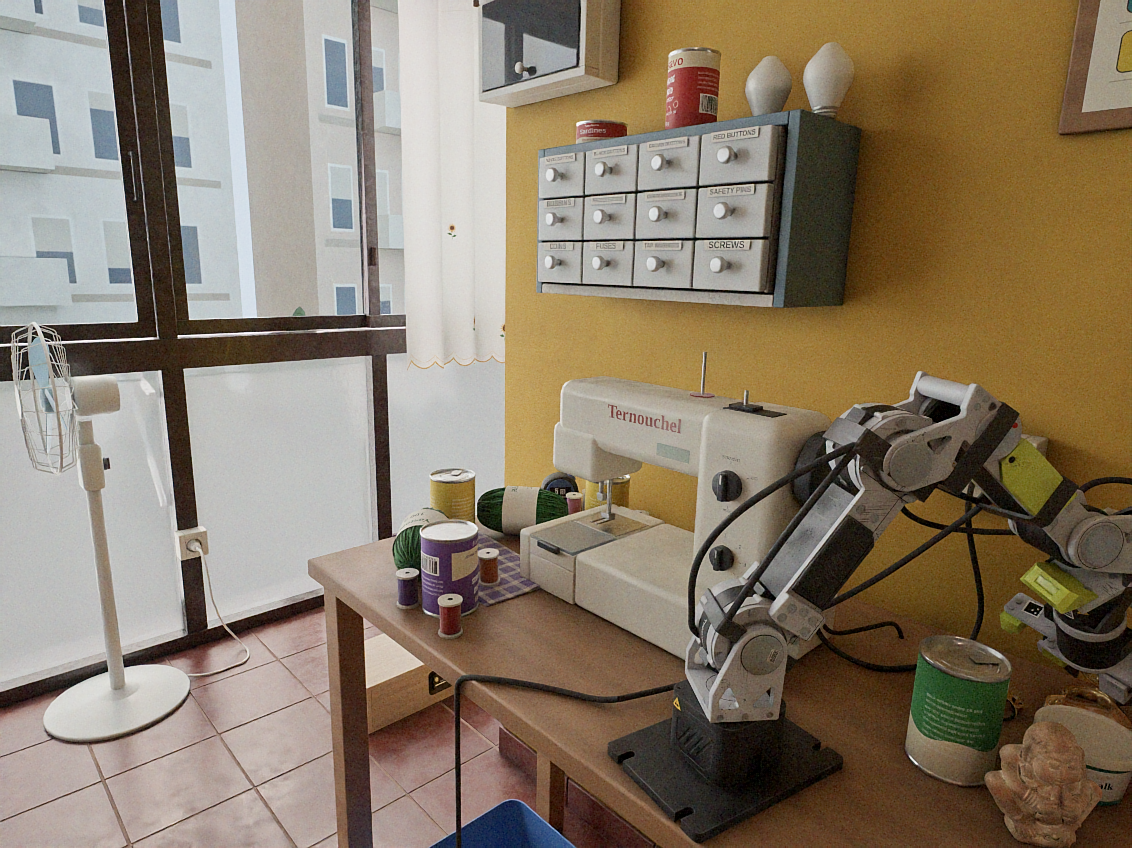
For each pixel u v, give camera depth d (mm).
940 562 950
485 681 774
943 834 577
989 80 836
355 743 1134
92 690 1964
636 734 677
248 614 2375
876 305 967
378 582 1008
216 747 1791
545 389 1496
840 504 600
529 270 1483
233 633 2239
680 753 649
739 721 606
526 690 759
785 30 1010
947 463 575
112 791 1635
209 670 2126
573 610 939
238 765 1731
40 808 1580
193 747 1789
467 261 2550
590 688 766
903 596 993
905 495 586
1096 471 810
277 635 2334
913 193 914
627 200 1032
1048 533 613
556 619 914
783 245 882
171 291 2051
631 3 1201
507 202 1506
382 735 1851
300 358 2332
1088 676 762
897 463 568
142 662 2157
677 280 985
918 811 601
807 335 1047
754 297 922
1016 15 809
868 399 993
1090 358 800
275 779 1685
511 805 1298
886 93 922
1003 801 569
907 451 566
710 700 601
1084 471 819
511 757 1760
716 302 965
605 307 1338
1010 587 892
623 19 1218
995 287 860
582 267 1122
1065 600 622
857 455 580
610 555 931
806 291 925
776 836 571
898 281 942
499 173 2577
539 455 1539
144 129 1937
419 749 1801
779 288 894
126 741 1805
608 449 940
